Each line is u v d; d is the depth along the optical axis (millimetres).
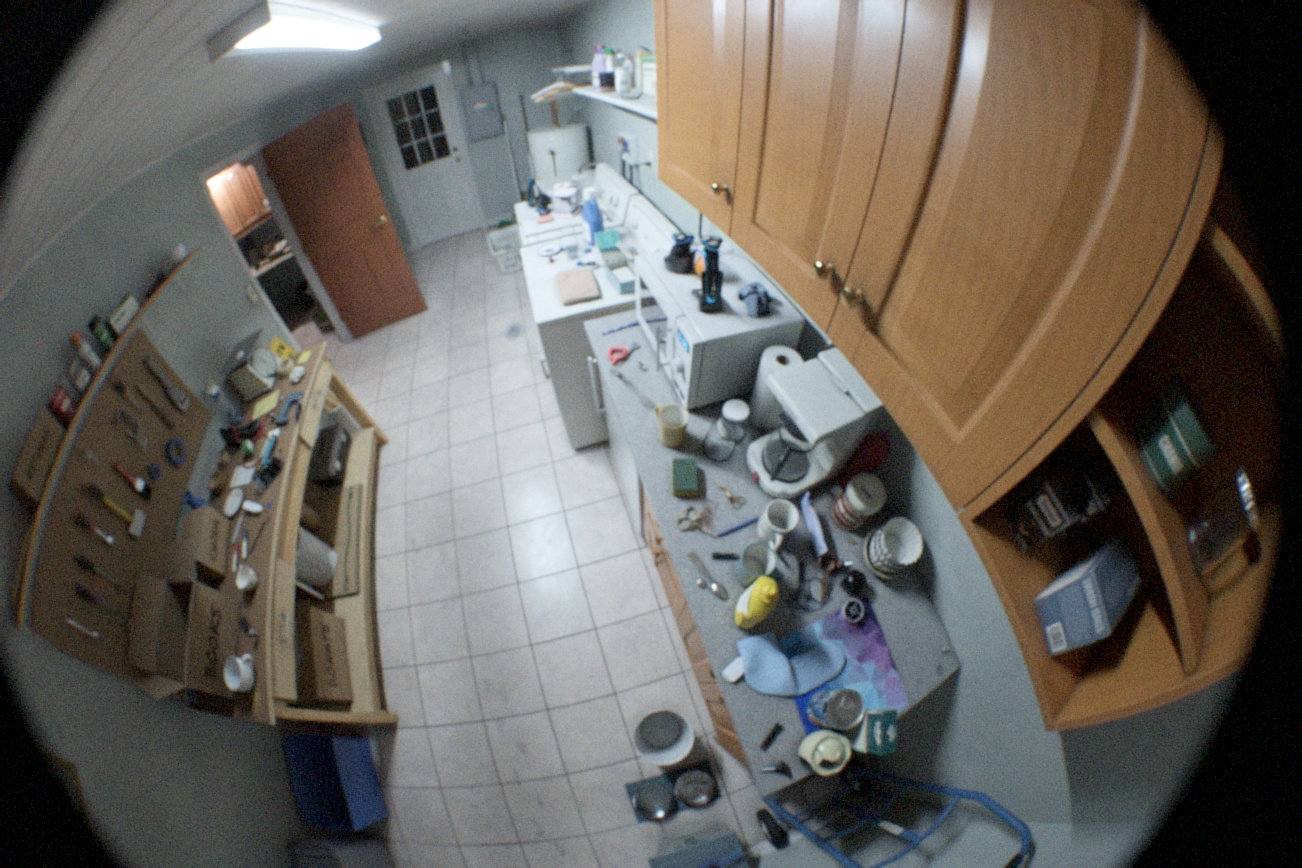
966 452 360
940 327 362
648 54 1169
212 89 449
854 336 527
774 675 704
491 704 1403
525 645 1575
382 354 2863
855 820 804
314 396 1507
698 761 1226
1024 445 270
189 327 1050
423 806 1057
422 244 4040
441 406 2460
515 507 2001
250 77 616
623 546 1850
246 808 478
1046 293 206
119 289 541
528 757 1259
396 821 977
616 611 1662
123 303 527
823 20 288
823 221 512
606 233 1668
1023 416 267
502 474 2126
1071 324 183
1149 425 126
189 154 790
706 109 670
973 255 280
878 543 779
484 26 1914
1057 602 237
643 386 1232
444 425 2360
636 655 1536
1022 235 209
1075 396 195
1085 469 277
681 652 1532
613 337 1380
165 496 799
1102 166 86
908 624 728
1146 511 112
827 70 342
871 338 492
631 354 1322
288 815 656
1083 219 133
